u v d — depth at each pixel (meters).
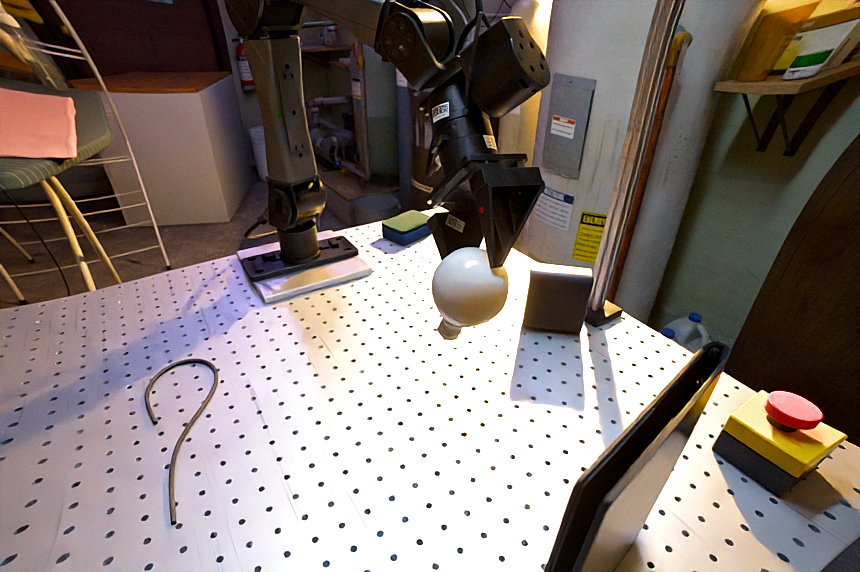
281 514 0.410
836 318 1.158
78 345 0.607
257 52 0.575
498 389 0.546
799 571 0.378
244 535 0.392
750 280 1.462
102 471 0.443
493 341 0.624
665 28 0.462
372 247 0.861
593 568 0.251
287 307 0.688
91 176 3.164
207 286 0.737
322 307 0.689
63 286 2.160
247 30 0.559
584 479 0.196
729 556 0.381
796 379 1.273
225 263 0.802
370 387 0.547
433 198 0.499
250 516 0.408
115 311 0.675
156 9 3.035
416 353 0.601
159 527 0.396
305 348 0.607
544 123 1.340
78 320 0.655
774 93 1.028
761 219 1.378
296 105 0.630
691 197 1.547
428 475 0.447
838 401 1.219
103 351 0.597
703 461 0.461
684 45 0.971
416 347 0.611
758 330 1.314
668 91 1.049
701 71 1.085
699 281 1.618
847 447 0.482
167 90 2.339
